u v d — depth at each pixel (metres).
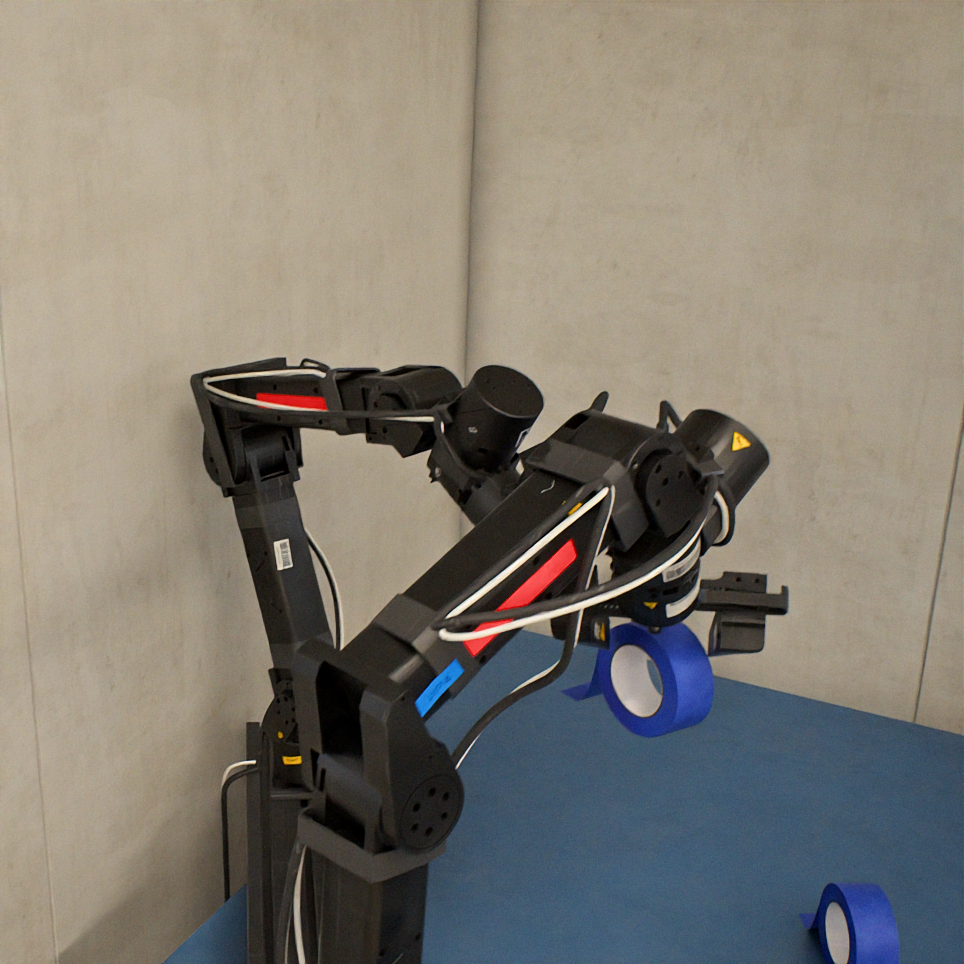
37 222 1.343
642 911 1.459
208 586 1.693
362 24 1.727
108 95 1.389
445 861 1.544
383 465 1.986
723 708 1.808
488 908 1.471
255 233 1.632
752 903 1.465
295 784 1.594
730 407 1.933
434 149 1.929
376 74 1.774
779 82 1.773
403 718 0.855
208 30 1.493
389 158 1.839
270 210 1.647
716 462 0.983
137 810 1.663
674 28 1.821
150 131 1.449
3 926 1.505
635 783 1.665
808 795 1.632
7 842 1.484
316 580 1.541
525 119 1.964
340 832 0.926
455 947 1.419
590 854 1.546
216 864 1.830
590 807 1.625
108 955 1.672
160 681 1.651
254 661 1.810
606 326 1.993
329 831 0.922
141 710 1.631
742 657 2.037
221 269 1.592
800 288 1.835
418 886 0.934
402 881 0.924
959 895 1.468
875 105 1.723
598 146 1.921
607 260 1.963
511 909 1.468
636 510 0.938
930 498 1.829
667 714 1.138
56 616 1.477
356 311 1.846
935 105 1.689
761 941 1.413
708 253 1.885
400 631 0.885
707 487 0.954
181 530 1.627
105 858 1.630
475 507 1.254
